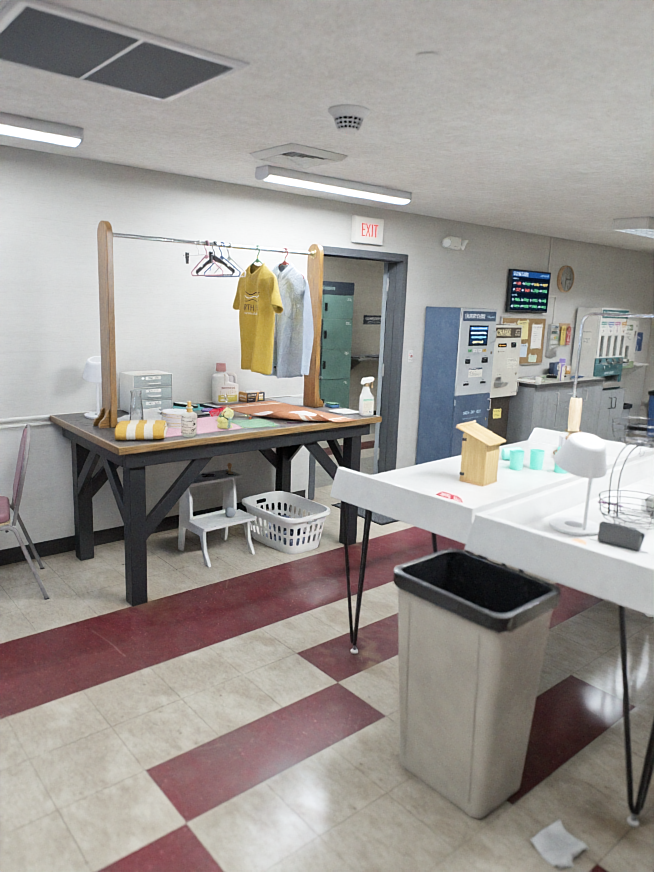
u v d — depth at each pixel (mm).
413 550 4523
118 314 4224
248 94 2560
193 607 3577
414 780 2344
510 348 6442
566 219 5791
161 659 3057
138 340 4341
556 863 2010
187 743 2492
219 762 2397
